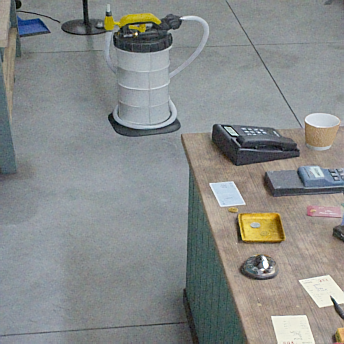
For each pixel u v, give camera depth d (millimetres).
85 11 5597
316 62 5206
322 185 2329
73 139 4299
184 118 4519
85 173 4003
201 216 2539
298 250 2106
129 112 4318
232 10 6023
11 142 3870
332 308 1911
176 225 3626
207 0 6205
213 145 2580
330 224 2208
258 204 2290
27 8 6015
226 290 2197
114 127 4396
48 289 3236
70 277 3302
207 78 4979
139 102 4255
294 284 1986
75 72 5037
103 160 4113
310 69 5110
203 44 4275
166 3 6138
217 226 2195
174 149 4217
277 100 4725
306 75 5031
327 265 2052
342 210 2268
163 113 4356
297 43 5483
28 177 3965
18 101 4682
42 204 3762
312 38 5558
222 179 2404
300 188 2312
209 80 4954
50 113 4555
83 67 5104
